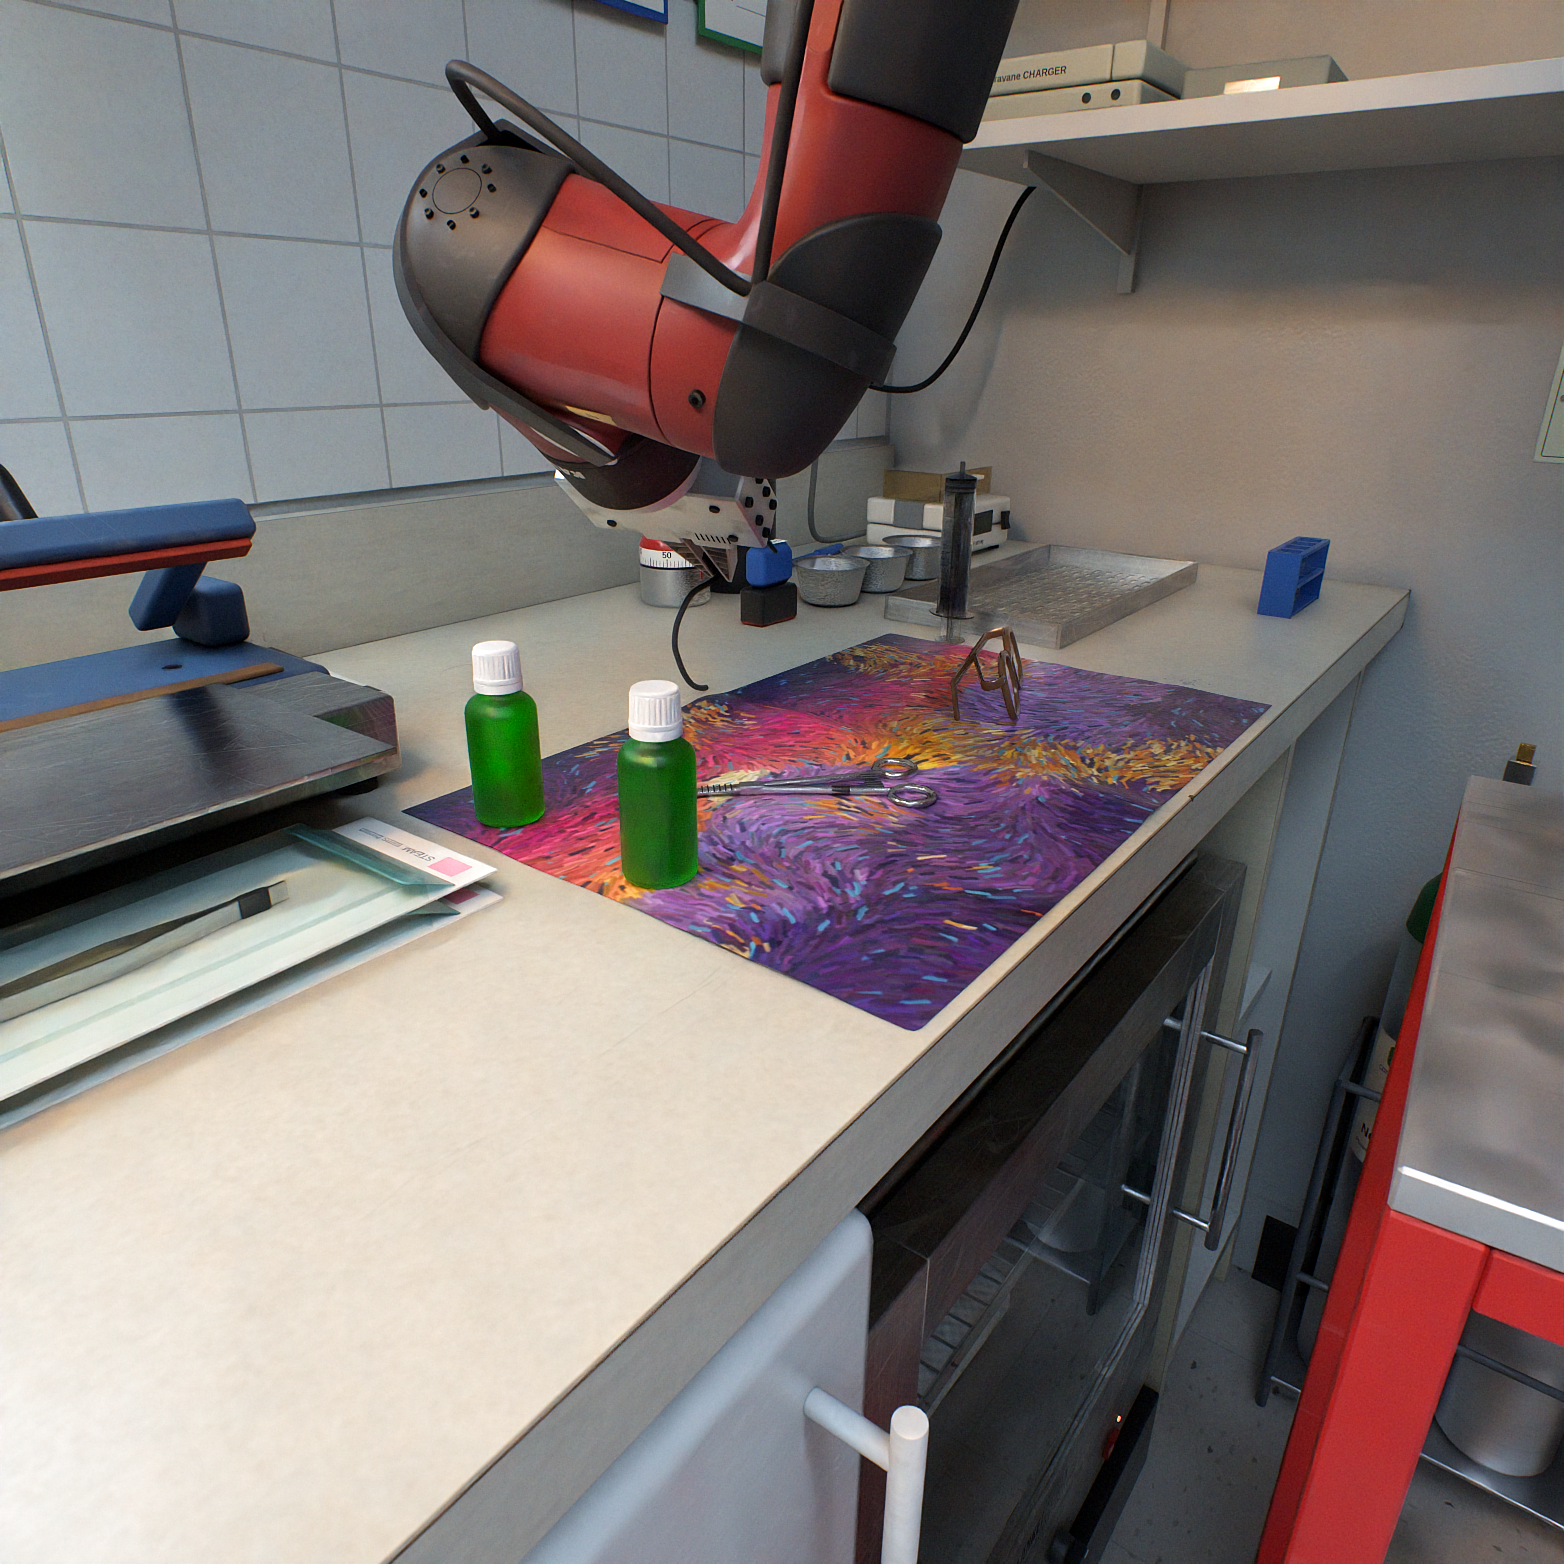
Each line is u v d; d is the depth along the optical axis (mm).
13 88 592
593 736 642
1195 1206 1070
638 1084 344
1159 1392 1169
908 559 1015
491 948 419
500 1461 230
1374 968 1211
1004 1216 598
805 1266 359
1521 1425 1087
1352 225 1019
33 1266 274
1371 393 1050
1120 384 1189
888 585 1008
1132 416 1191
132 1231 285
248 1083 342
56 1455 228
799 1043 365
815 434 406
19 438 633
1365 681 1129
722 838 508
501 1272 274
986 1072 647
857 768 595
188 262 682
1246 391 1115
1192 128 816
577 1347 254
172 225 670
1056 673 771
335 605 801
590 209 403
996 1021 411
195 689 545
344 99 735
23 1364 248
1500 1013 384
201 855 490
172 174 663
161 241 667
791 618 918
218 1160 310
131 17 628
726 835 511
